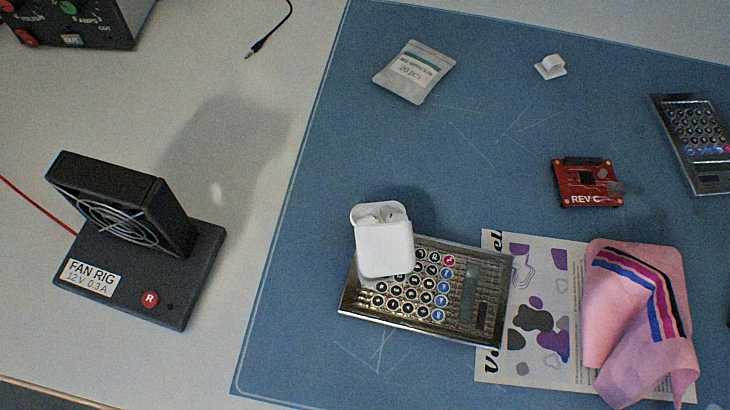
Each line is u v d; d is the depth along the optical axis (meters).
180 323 0.347
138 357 0.351
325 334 0.361
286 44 0.502
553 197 0.419
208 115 0.457
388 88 0.465
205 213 0.408
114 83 0.476
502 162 0.435
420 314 0.361
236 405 0.337
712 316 0.369
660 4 0.556
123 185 0.300
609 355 0.346
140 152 0.436
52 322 0.360
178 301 0.354
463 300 0.367
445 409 0.337
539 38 0.512
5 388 0.739
